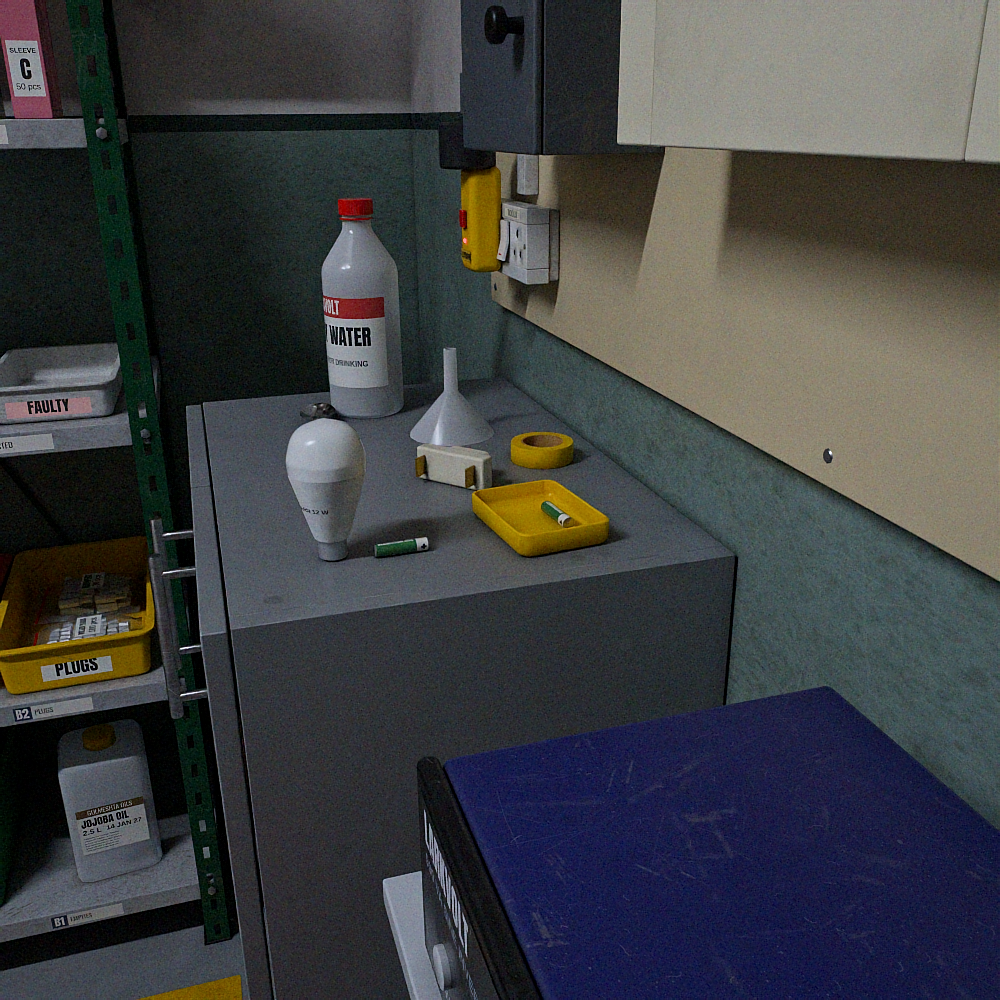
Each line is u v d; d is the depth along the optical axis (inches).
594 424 40.33
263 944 30.02
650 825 17.25
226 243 63.74
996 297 18.54
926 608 22.47
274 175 63.20
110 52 57.46
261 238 64.27
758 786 18.23
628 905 15.51
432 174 60.91
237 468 38.15
